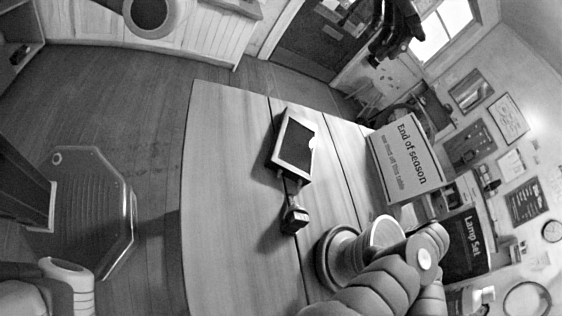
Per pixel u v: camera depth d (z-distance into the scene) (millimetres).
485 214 1371
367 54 1961
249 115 315
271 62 1905
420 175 364
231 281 175
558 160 646
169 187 818
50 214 289
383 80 2390
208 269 171
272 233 231
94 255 349
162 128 940
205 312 144
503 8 892
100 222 410
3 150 115
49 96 552
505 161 1405
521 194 1115
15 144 337
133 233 521
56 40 614
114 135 763
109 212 443
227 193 228
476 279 1281
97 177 464
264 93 1557
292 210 228
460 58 1983
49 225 271
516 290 768
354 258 197
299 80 1989
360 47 1865
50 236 266
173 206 786
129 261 559
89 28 705
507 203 1296
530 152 1042
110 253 387
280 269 210
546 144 811
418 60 2162
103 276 357
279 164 267
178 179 862
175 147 932
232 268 184
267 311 173
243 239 208
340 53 1930
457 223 265
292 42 1742
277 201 259
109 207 450
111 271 407
